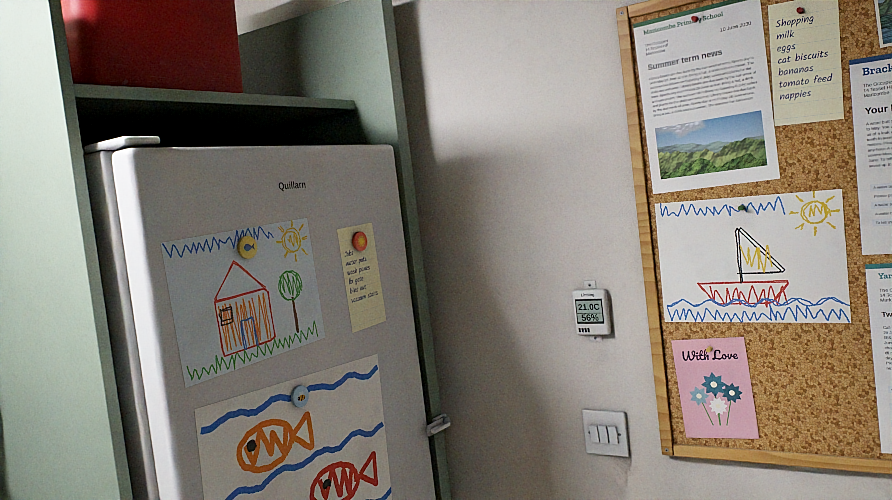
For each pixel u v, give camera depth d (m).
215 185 1.204
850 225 1.228
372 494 1.456
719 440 1.379
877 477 1.258
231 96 1.371
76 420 1.168
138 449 1.155
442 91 1.625
